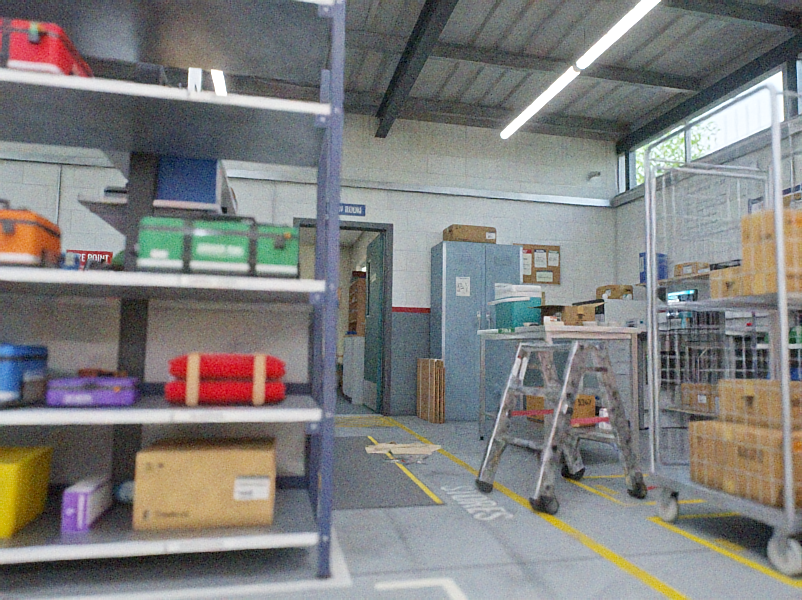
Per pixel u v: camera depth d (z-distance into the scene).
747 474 1.972
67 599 1.587
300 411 1.777
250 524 1.820
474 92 5.990
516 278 6.029
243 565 1.857
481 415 4.548
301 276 10.295
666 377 5.272
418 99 6.167
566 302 6.631
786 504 1.808
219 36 2.111
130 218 2.293
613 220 6.852
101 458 2.202
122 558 1.900
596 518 2.449
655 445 2.475
